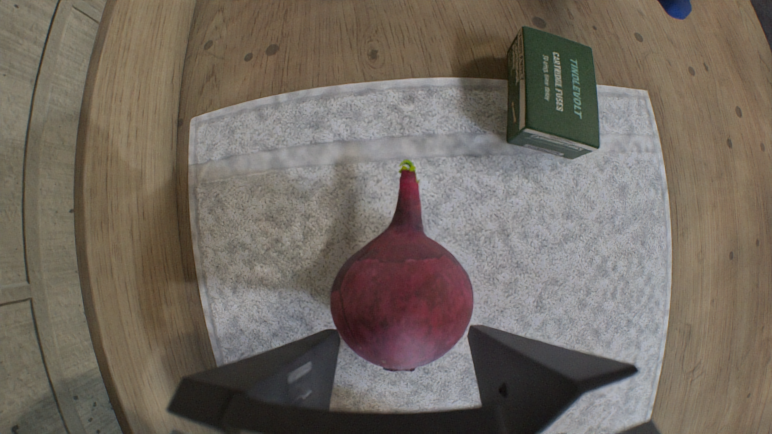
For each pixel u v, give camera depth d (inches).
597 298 6.27
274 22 7.54
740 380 5.29
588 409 6.16
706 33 5.67
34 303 3.17
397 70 7.10
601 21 6.35
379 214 6.95
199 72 7.82
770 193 5.28
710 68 5.70
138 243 5.95
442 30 6.97
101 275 4.58
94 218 4.55
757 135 5.38
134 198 5.92
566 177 6.44
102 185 4.83
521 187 6.59
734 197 5.62
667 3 3.73
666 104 6.07
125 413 4.16
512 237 6.60
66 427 3.03
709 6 5.57
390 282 4.30
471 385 6.64
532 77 5.27
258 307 7.28
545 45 5.22
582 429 6.15
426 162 6.85
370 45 7.19
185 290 7.63
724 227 5.69
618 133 6.22
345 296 4.61
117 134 5.27
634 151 6.15
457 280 4.50
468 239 6.72
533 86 5.27
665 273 5.95
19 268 2.97
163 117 7.09
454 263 4.77
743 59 5.39
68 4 3.54
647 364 5.93
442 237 6.79
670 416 5.78
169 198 7.41
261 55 7.55
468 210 6.73
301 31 7.43
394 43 7.12
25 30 2.74
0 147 2.65
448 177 6.79
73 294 4.16
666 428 5.77
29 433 2.32
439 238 6.80
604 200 6.29
